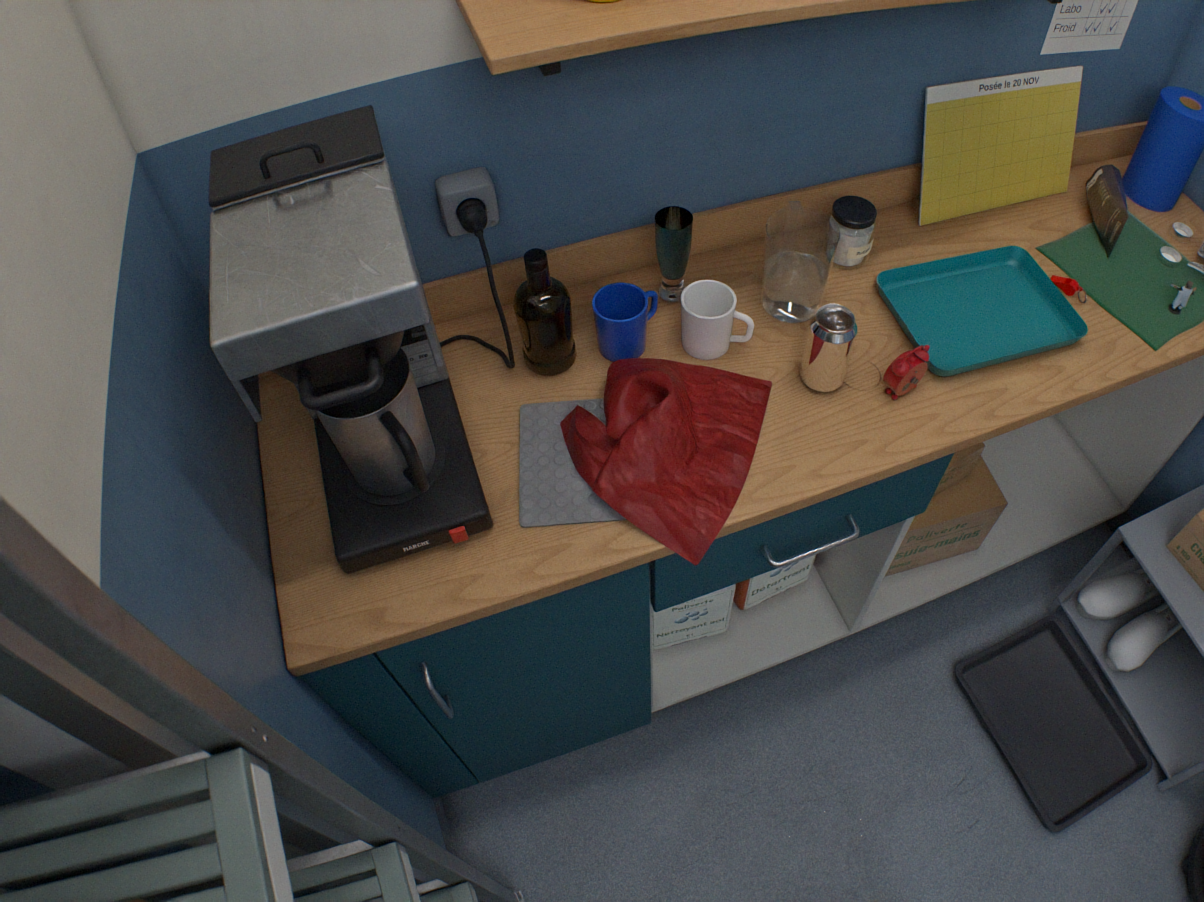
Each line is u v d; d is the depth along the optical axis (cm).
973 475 175.6
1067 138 141.4
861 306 129.0
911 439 113.5
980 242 138.9
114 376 67.1
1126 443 187.5
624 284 118.6
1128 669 170.1
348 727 113.0
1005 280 132.9
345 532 98.8
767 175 129.6
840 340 109.1
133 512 63.8
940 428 114.6
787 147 126.4
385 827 75.8
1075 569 197.3
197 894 42.5
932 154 133.3
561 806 165.0
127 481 64.3
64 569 33.1
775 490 108.5
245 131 91.3
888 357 122.5
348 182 81.3
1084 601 180.0
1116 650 171.5
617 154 116.0
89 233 67.9
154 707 41.4
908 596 181.2
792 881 155.5
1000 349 123.5
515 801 165.5
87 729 48.7
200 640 70.0
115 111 81.3
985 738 172.5
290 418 115.7
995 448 205.6
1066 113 138.1
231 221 78.1
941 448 112.7
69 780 54.0
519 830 161.8
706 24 82.5
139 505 65.5
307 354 73.1
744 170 127.0
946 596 193.7
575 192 118.5
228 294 71.6
